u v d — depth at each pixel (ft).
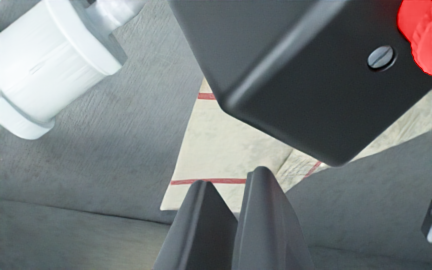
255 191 0.263
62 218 1.048
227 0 0.490
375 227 1.411
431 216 1.399
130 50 0.888
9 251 0.939
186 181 1.106
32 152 0.965
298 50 0.430
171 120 1.004
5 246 0.942
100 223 1.086
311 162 1.141
